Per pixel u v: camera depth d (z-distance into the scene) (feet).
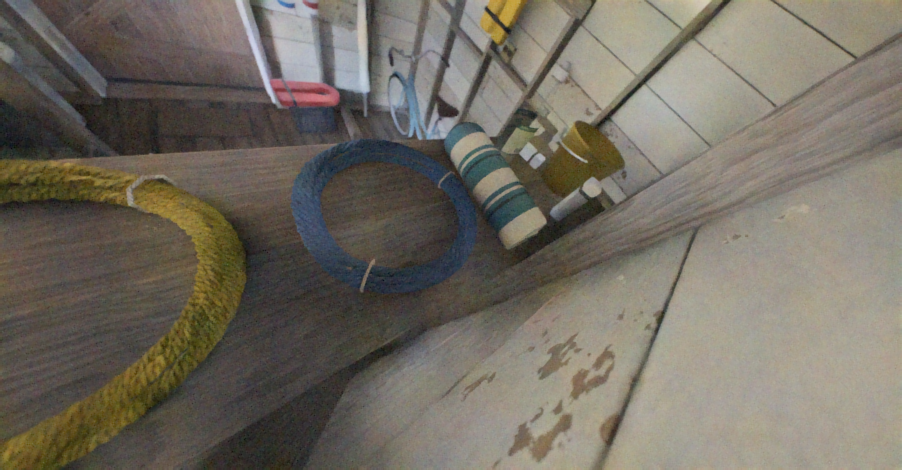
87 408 0.449
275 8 5.233
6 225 0.590
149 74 5.393
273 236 0.873
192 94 5.903
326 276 0.887
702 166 0.901
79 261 0.619
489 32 4.785
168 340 0.550
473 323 2.209
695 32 2.928
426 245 1.157
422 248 1.138
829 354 0.251
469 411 0.617
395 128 8.812
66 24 4.250
